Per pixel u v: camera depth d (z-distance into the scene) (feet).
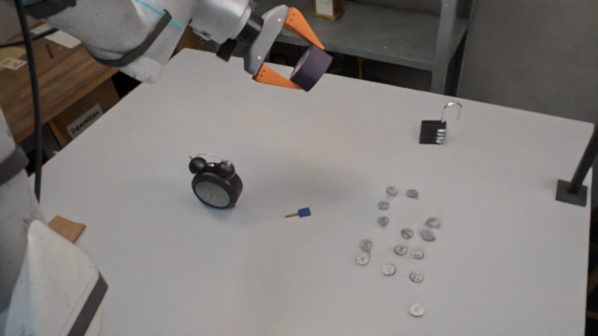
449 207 3.250
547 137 3.687
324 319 2.715
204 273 3.023
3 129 1.175
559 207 3.164
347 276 2.915
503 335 2.549
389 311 2.716
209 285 2.953
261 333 2.685
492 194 3.302
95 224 3.421
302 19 2.685
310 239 3.152
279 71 4.749
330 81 4.535
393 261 2.966
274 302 2.825
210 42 5.982
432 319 2.656
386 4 5.670
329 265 2.986
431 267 2.909
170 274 3.040
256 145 3.923
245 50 2.658
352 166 3.636
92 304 1.450
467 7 5.186
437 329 2.609
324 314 2.738
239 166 3.749
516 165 3.491
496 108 4.011
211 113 4.316
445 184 3.412
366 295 2.806
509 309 2.657
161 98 4.575
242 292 2.895
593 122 5.358
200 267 3.060
